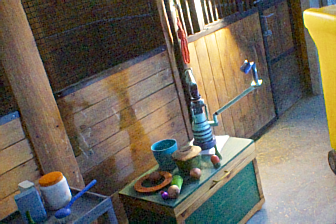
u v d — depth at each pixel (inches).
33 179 108.79
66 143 114.36
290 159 158.09
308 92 214.75
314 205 129.25
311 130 176.38
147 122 136.72
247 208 127.53
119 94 127.68
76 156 117.95
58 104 112.82
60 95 112.81
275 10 188.51
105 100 124.01
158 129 140.51
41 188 91.10
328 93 133.10
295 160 156.61
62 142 113.44
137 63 132.24
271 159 161.23
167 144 124.27
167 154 118.26
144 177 118.35
